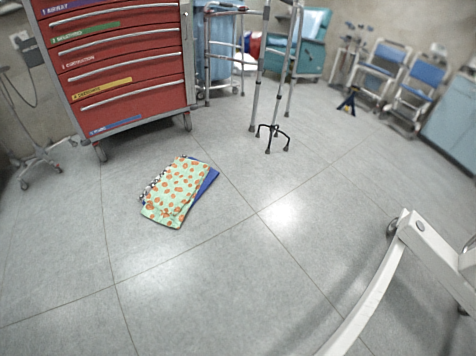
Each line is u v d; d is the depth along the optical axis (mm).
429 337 255
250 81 1989
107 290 423
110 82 617
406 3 971
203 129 1096
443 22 760
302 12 693
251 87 1798
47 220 563
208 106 1360
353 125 1319
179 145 967
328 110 1500
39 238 496
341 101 1793
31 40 339
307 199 721
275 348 341
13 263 390
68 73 480
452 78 894
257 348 344
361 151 1024
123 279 458
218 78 1404
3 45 422
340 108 1545
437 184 817
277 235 601
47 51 377
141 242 559
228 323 395
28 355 208
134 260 509
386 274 342
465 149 886
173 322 387
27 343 230
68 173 782
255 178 802
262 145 991
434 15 799
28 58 370
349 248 550
